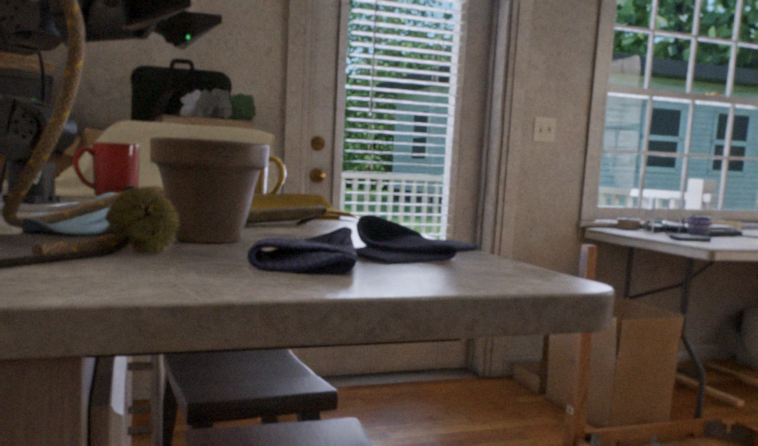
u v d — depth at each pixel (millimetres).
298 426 890
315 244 518
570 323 454
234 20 2534
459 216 3091
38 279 412
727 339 3587
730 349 3585
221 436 848
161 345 367
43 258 470
